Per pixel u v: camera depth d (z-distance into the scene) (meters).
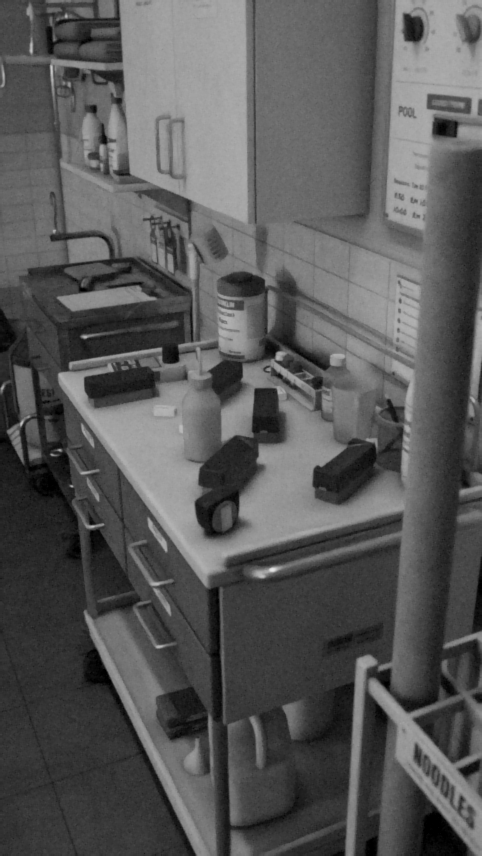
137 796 2.051
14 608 2.729
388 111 1.614
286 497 1.524
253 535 1.412
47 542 3.080
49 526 3.179
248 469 1.584
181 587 1.467
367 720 1.219
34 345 3.044
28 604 2.748
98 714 2.301
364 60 1.648
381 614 1.517
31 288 2.921
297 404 1.897
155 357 2.071
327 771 1.871
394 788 1.226
